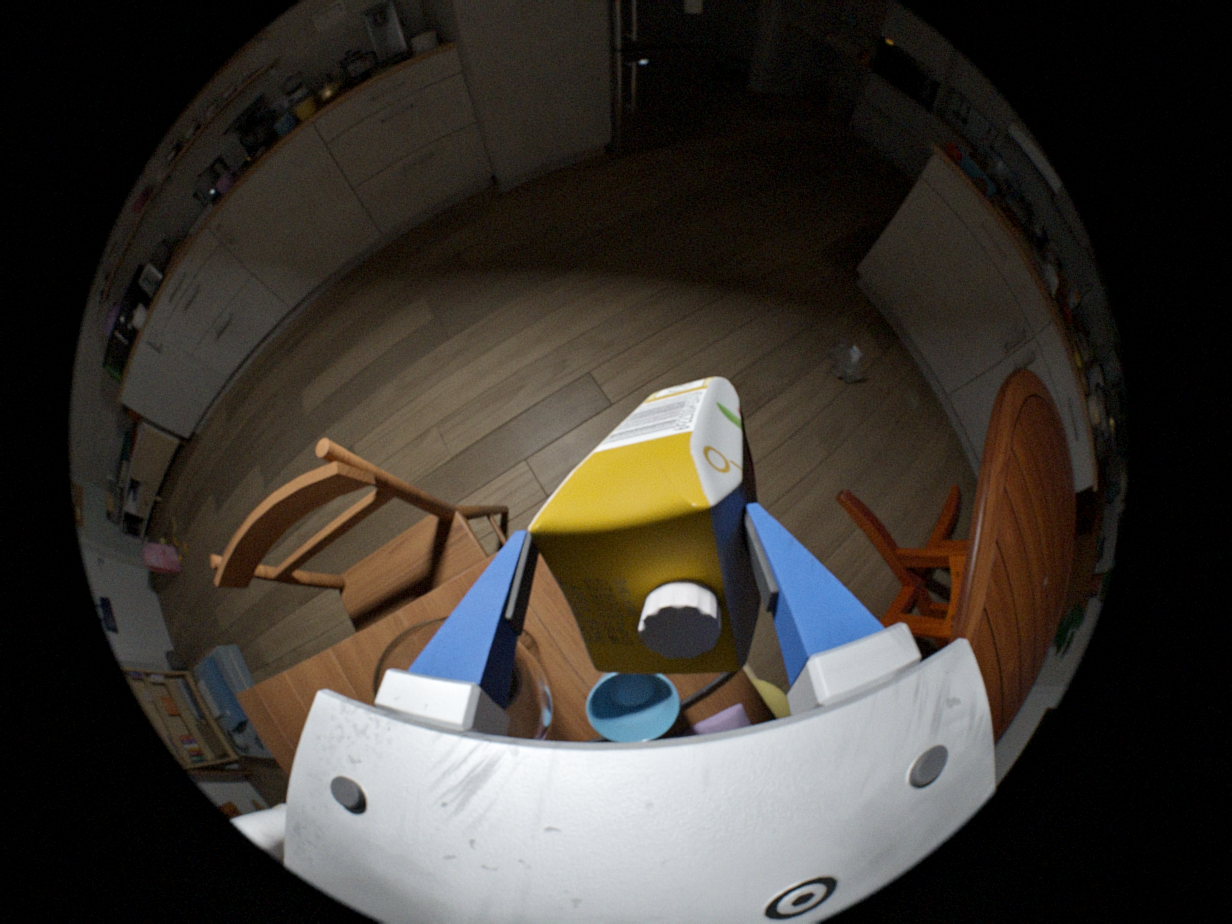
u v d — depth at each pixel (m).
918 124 1.075
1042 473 0.344
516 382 1.232
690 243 1.373
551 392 1.218
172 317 0.655
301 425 1.232
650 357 1.239
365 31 0.450
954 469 1.081
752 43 1.617
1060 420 0.367
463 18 0.504
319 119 0.625
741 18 1.355
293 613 1.026
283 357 1.334
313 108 0.563
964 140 0.720
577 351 1.253
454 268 1.384
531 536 0.104
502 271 1.363
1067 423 0.366
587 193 1.476
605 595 0.102
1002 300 0.575
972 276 0.671
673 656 0.088
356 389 1.258
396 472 1.166
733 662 0.095
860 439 1.138
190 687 0.667
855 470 1.110
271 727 0.287
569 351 1.255
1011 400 0.394
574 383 1.223
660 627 0.086
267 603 1.031
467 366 1.256
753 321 1.268
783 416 1.170
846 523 1.065
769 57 1.477
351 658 0.342
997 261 0.512
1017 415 0.385
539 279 1.343
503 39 0.688
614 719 0.302
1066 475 0.323
